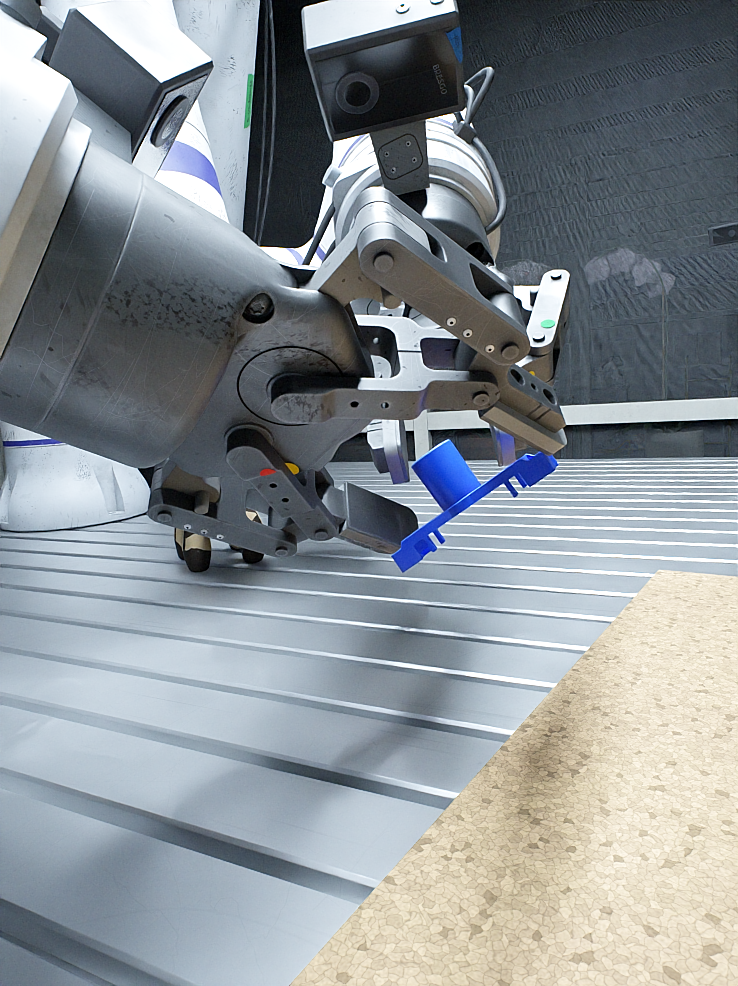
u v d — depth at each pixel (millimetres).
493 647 385
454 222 327
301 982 172
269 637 425
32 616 511
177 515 242
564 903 192
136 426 169
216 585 559
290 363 191
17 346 149
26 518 848
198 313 162
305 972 175
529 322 292
